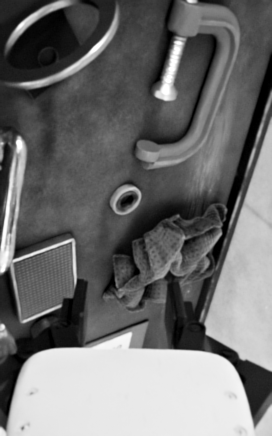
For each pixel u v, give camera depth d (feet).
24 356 0.760
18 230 1.343
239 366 0.770
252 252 2.106
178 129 1.443
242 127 1.603
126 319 1.953
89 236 1.520
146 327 2.057
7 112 1.105
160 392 0.629
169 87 1.243
